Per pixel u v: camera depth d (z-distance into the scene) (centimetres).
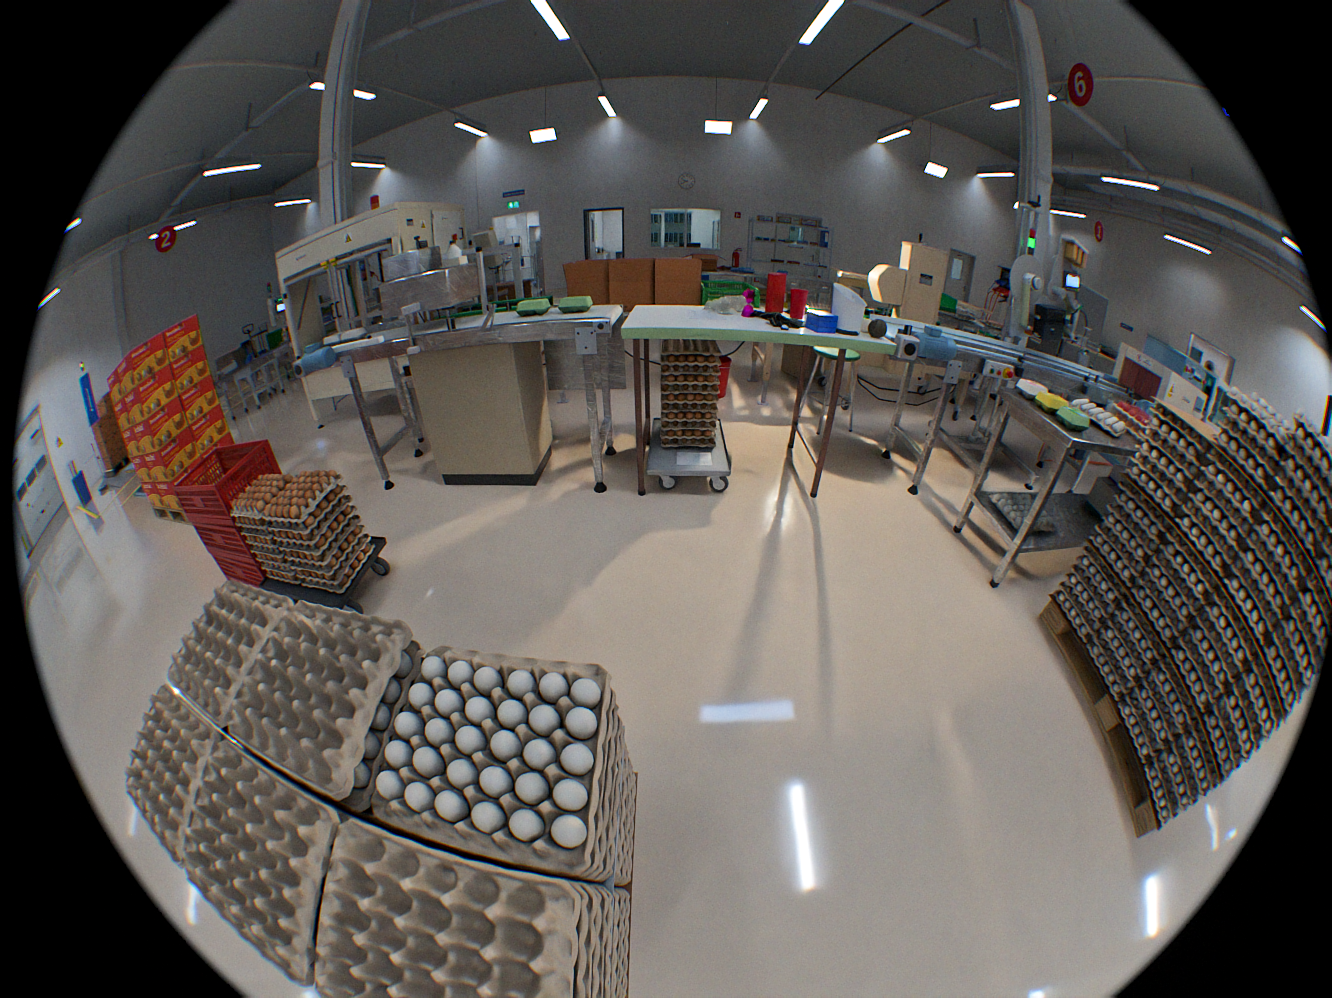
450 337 161.2
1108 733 77.0
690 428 209.4
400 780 34.5
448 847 33.3
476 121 621.7
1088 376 160.1
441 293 156.2
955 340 165.6
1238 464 34.6
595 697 48.0
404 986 10.7
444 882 24.6
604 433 212.2
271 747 29.3
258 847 16.3
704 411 204.0
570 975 17.6
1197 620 47.4
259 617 45.6
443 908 22.0
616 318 177.3
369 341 158.2
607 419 226.7
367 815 32.7
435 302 158.4
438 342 162.1
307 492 108.3
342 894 17.1
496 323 165.2
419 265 149.9
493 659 53.4
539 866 30.2
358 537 133.6
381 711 41.3
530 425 199.5
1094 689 94.7
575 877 36.1
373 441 191.3
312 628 46.6
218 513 102.8
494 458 202.5
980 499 165.7
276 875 14.5
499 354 170.6
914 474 209.4
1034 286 158.6
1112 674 82.3
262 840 17.4
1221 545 42.0
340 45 133.1
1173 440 63.6
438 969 13.8
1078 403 126.1
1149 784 44.1
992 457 156.5
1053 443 115.4
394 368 205.2
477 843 31.3
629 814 67.5
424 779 36.6
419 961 14.5
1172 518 66.6
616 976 34.7
